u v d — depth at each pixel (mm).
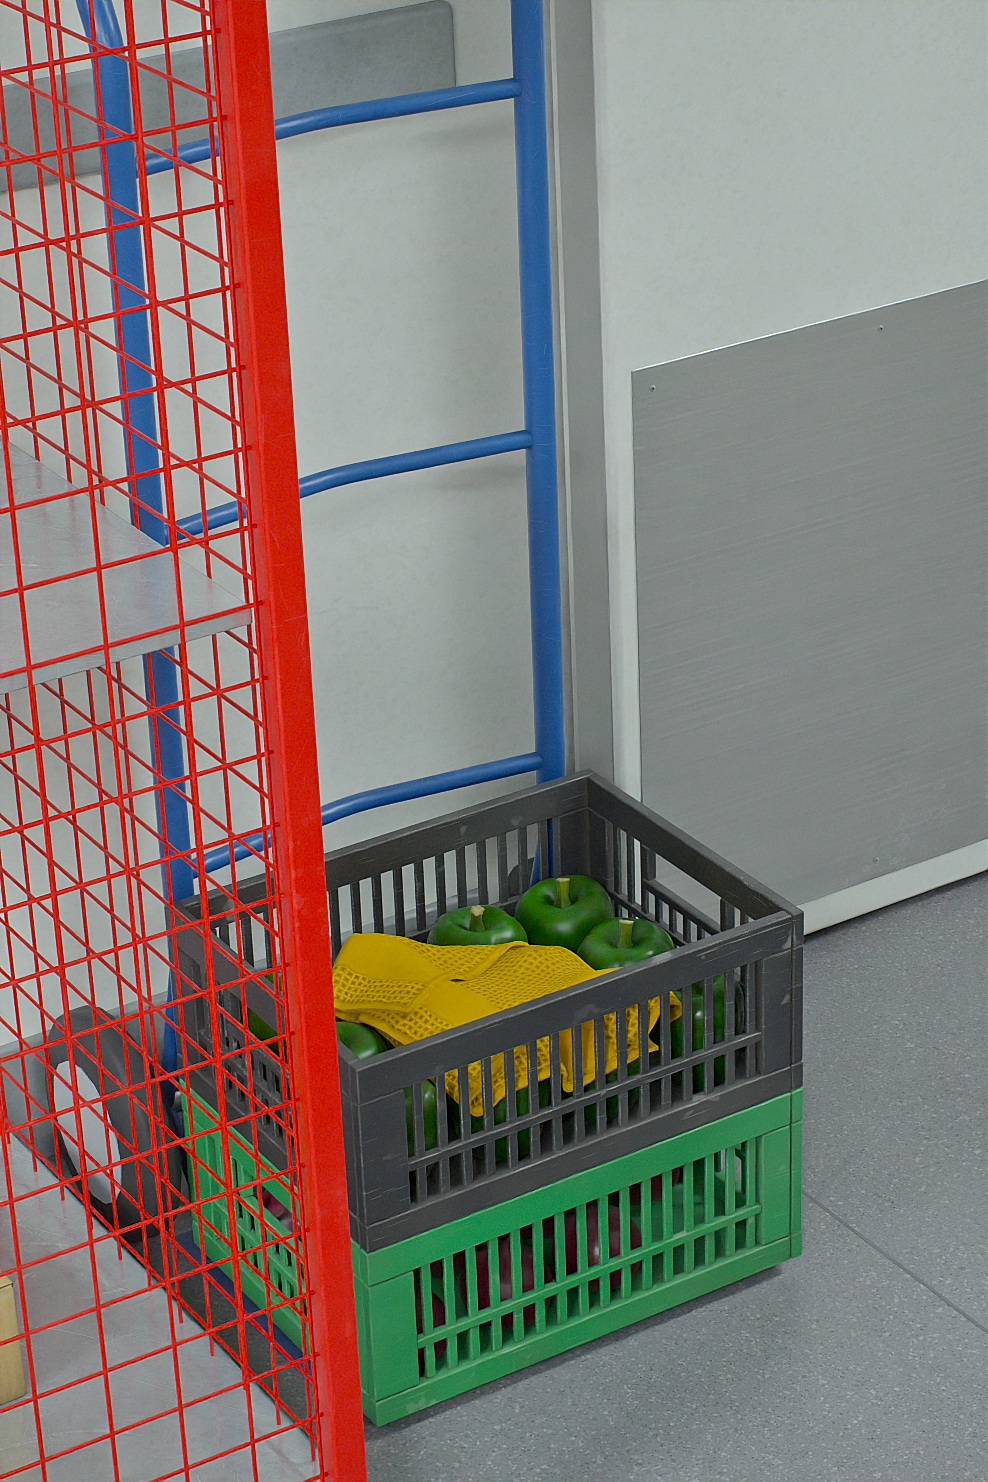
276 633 2148
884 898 3406
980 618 3338
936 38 3063
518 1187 2695
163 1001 3101
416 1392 2717
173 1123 2890
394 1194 2631
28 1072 3051
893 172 3091
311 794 2205
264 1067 2806
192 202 2846
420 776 3178
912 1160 3040
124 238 2573
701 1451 2694
